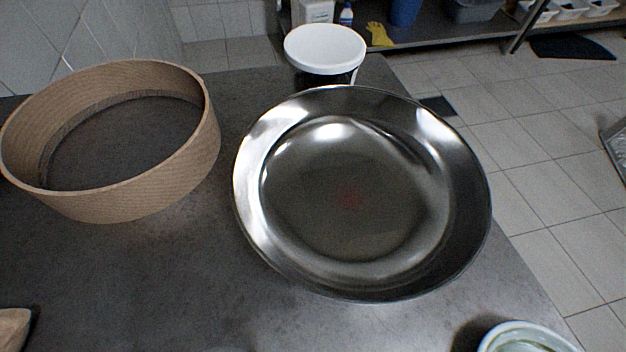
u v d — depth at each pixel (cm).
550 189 140.3
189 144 26.4
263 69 42.7
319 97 31.3
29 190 23.0
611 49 220.6
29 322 21.0
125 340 21.7
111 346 21.5
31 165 28.7
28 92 54.2
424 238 26.2
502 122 167.7
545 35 226.7
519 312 23.8
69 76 31.8
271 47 206.7
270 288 24.3
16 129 27.9
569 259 119.4
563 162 150.9
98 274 24.5
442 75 193.3
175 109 36.9
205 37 207.0
